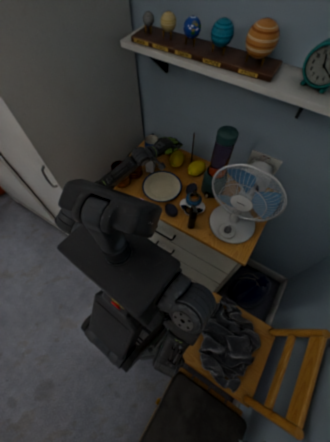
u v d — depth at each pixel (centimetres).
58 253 197.0
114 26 84.3
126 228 37.1
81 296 179.5
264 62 71.2
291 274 168.5
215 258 108.7
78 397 148.5
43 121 78.5
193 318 51.1
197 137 118.6
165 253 55.7
